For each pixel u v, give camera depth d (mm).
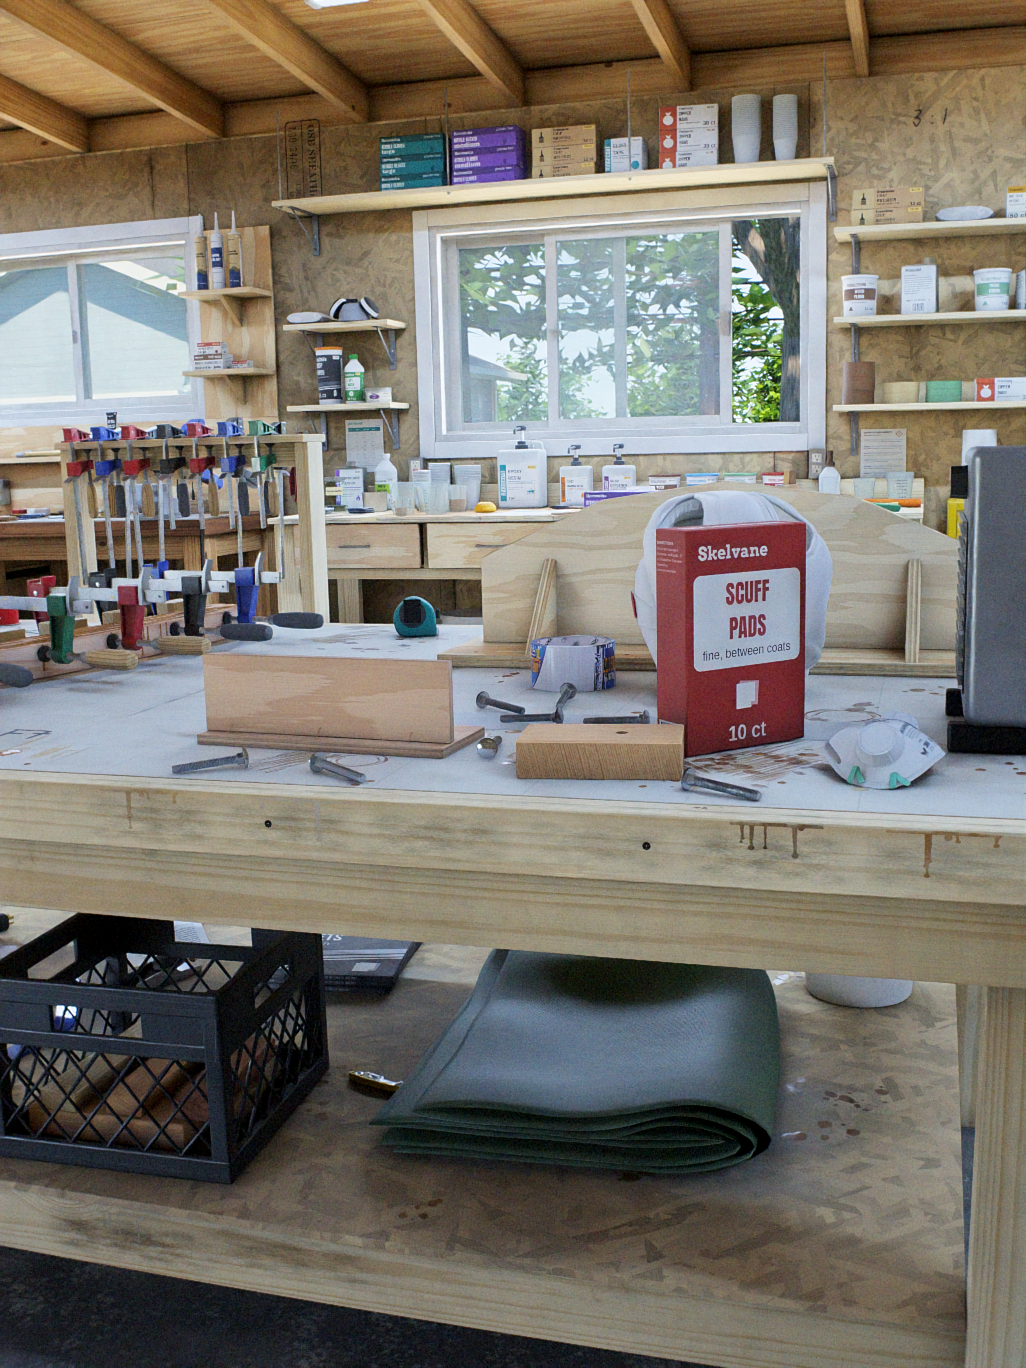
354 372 5225
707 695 1430
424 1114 1710
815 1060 1945
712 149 4715
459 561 4684
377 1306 1554
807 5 4395
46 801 1400
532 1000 2066
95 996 1644
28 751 1540
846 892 1183
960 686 1421
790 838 1188
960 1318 1352
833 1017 2091
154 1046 1638
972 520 1367
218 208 5401
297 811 1319
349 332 5334
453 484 5319
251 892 1415
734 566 1424
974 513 1363
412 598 2405
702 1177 1639
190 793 1349
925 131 4632
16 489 5860
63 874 1478
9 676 1827
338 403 5278
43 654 2043
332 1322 1798
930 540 1971
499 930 1343
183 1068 1637
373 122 5167
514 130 4846
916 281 4552
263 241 5356
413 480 5143
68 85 5123
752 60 4769
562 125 4972
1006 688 1380
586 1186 1627
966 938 1217
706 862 1213
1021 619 1365
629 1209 1574
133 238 5525
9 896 1504
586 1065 1861
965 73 4565
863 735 1295
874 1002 2118
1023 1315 1300
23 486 5847
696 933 1287
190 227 5435
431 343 5239
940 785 1289
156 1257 1631
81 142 5480
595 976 2119
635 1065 1843
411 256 5214
